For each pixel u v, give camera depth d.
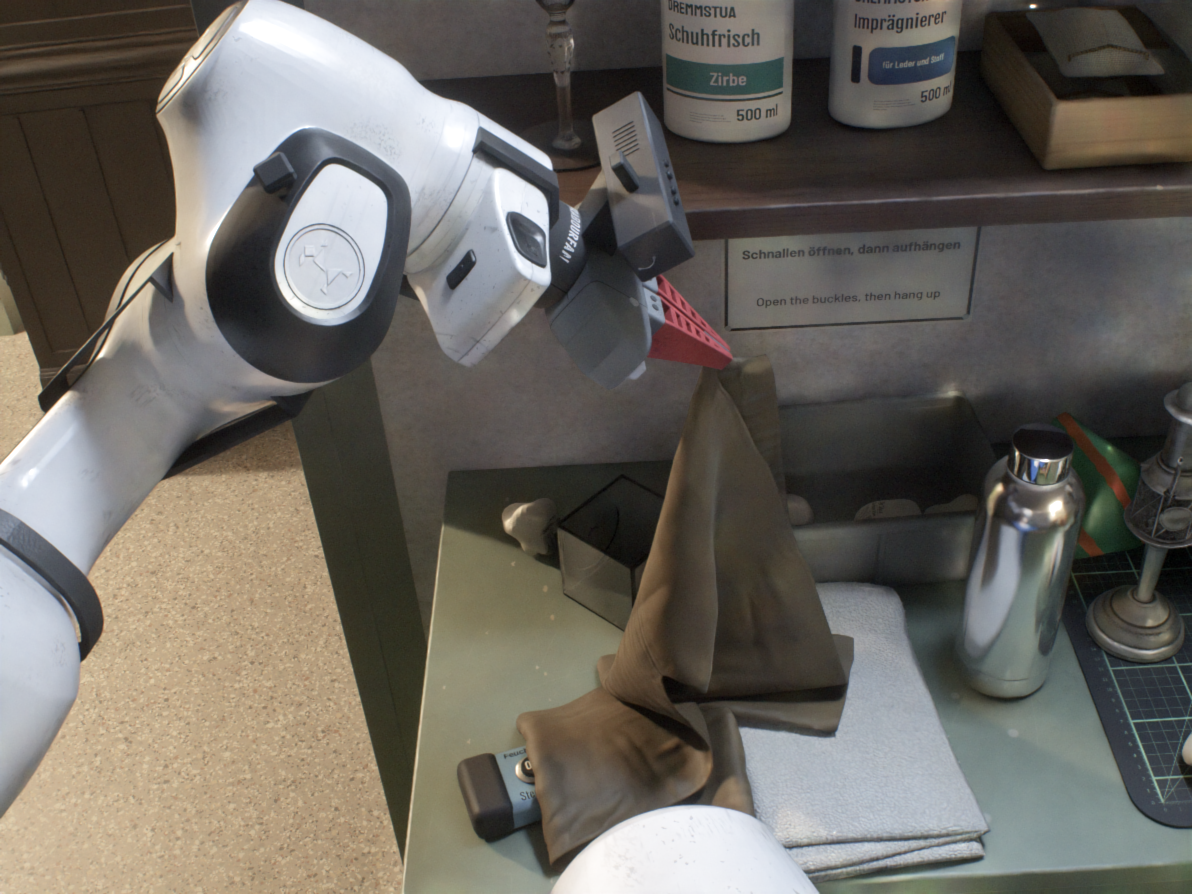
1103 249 1.084
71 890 1.910
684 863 0.460
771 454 0.846
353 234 0.591
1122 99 0.799
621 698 0.950
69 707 0.530
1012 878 0.866
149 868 1.934
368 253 0.594
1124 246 1.083
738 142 0.873
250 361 0.582
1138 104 0.800
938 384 1.167
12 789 0.505
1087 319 1.126
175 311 0.603
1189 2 0.852
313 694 2.180
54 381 0.652
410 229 0.642
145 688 2.209
